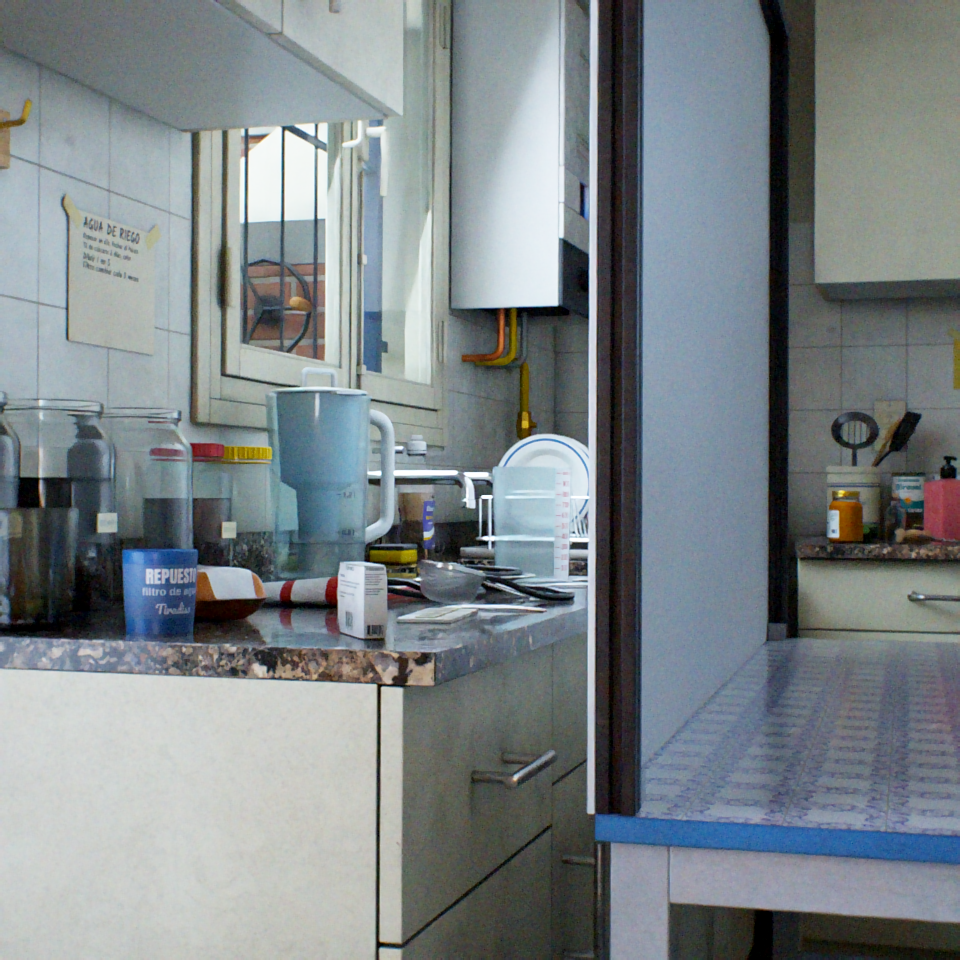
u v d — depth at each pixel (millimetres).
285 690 1182
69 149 1796
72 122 1802
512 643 1347
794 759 1441
